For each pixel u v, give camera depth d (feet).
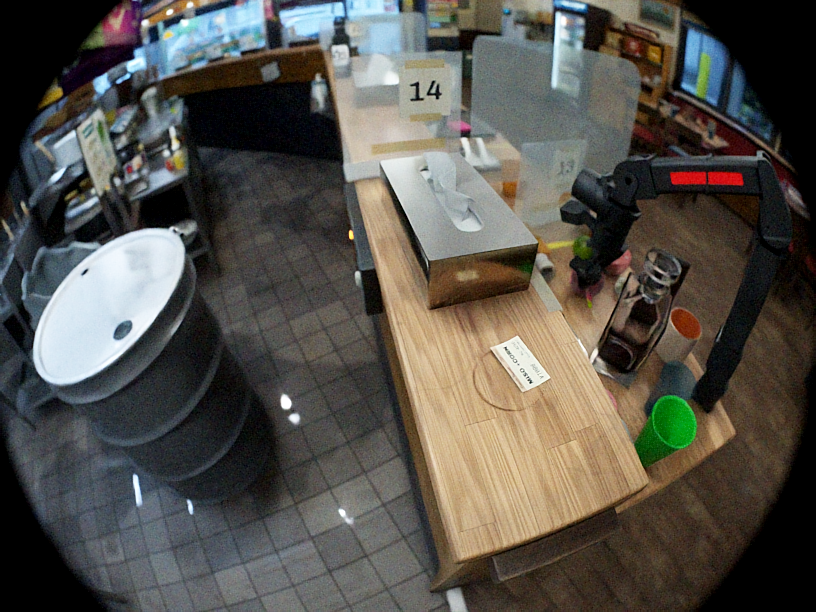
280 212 8.759
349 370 5.634
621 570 3.290
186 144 7.437
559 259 2.619
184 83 10.841
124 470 4.314
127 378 2.416
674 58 9.163
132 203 5.252
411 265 1.535
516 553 0.896
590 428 1.049
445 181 1.482
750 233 8.387
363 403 5.248
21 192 9.808
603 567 3.380
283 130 10.681
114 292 2.896
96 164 2.842
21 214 9.867
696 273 6.940
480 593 3.400
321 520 4.101
